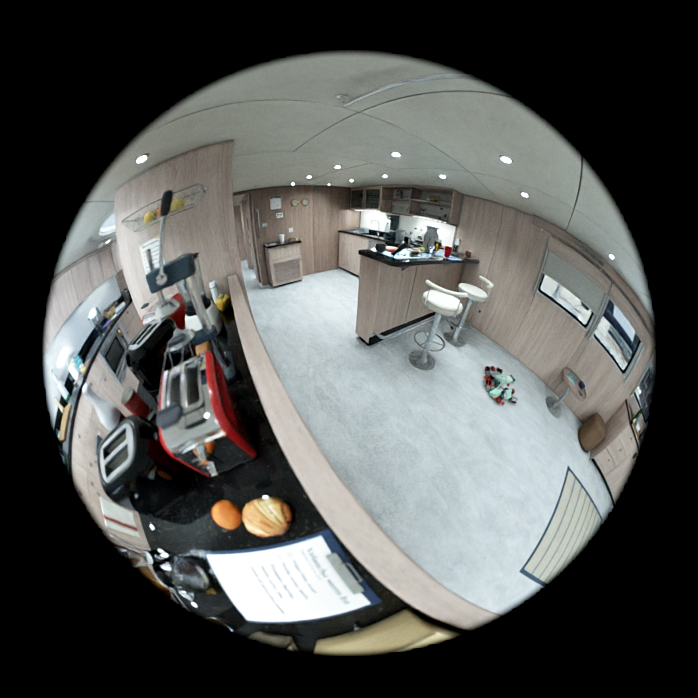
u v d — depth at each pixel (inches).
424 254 60.13
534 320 64.44
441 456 46.61
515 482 35.14
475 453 45.94
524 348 73.91
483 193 49.19
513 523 24.42
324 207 117.40
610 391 23.91
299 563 7.74
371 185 99.66
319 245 137.05
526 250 54.27
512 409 56.91
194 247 28.19
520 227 50.85
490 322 88.46
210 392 11.32
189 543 6.00
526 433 47.84
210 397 11.03
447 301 55.23
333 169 58.69
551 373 61.18
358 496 38.99
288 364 72.57
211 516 9.29
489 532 25.29
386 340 86.11
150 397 17.12
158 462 7.68
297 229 118.71
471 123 7.92
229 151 17.46
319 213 118.88
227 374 21.12
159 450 8.44
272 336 85.44
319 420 55.62
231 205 27.43
